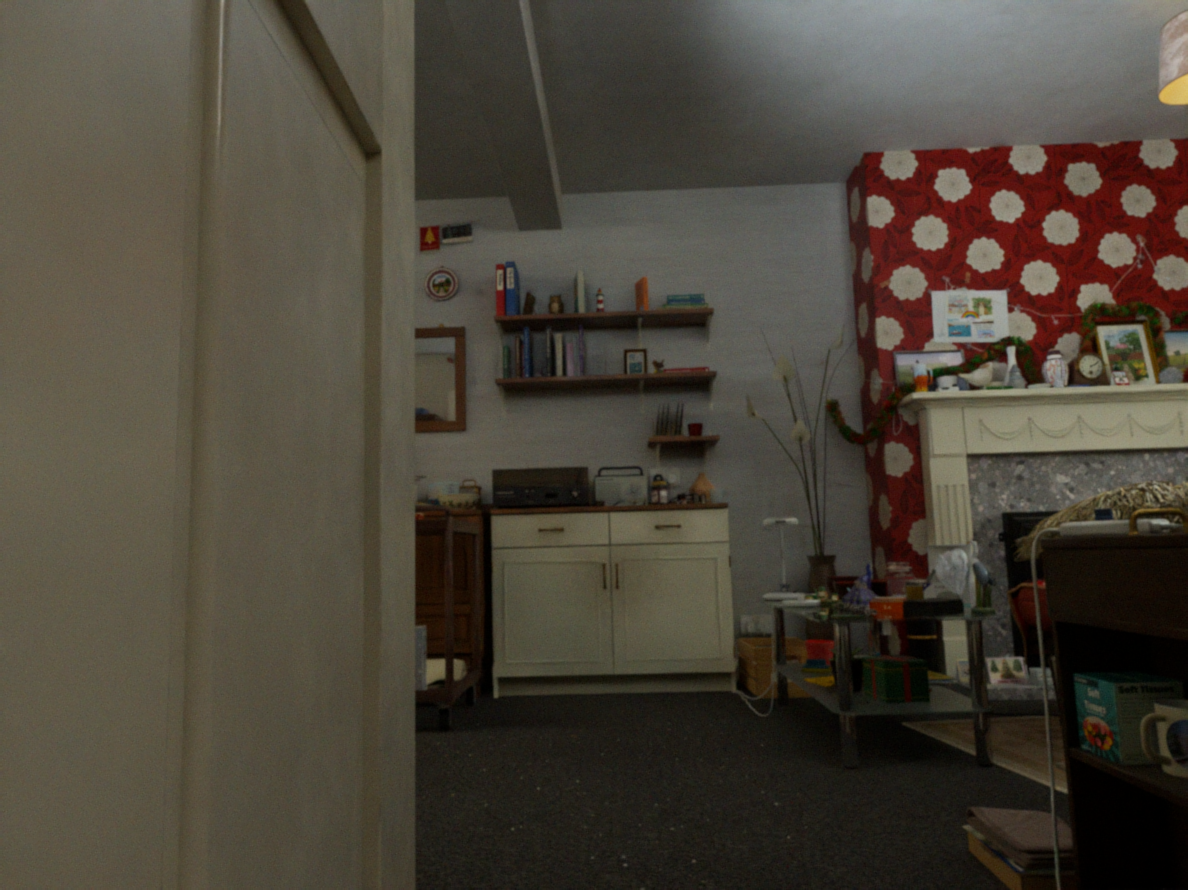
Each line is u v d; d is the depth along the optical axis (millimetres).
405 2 706
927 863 1619
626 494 4014
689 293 4252
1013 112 3642
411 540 671
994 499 3729
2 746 204
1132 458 3728
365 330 595
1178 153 3914
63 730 227
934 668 3547
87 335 243
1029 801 1990
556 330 4255
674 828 1866
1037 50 3188
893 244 3912
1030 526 3585
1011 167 3937
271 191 401
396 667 608
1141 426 3657
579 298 4075
